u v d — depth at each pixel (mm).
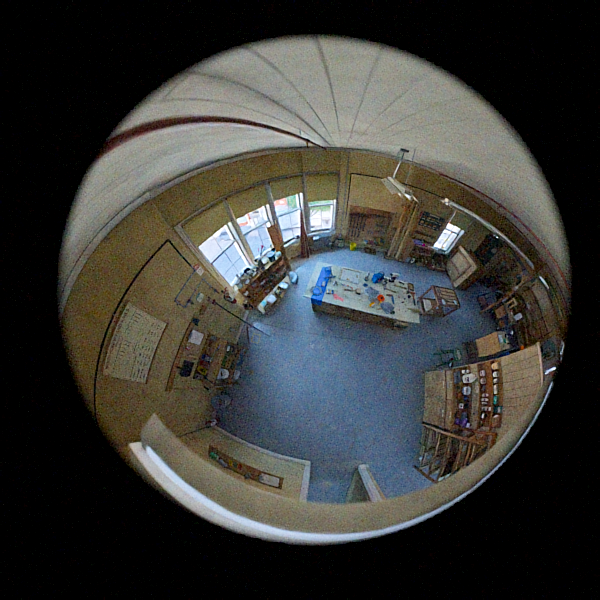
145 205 548
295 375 2313
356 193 2936
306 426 1699
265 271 2710
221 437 1227
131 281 594
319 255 4317
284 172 2156
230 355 2250
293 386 2181
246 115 219
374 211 3238
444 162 640
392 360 2356
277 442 1466
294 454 1317
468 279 2787
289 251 3997
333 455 1293
